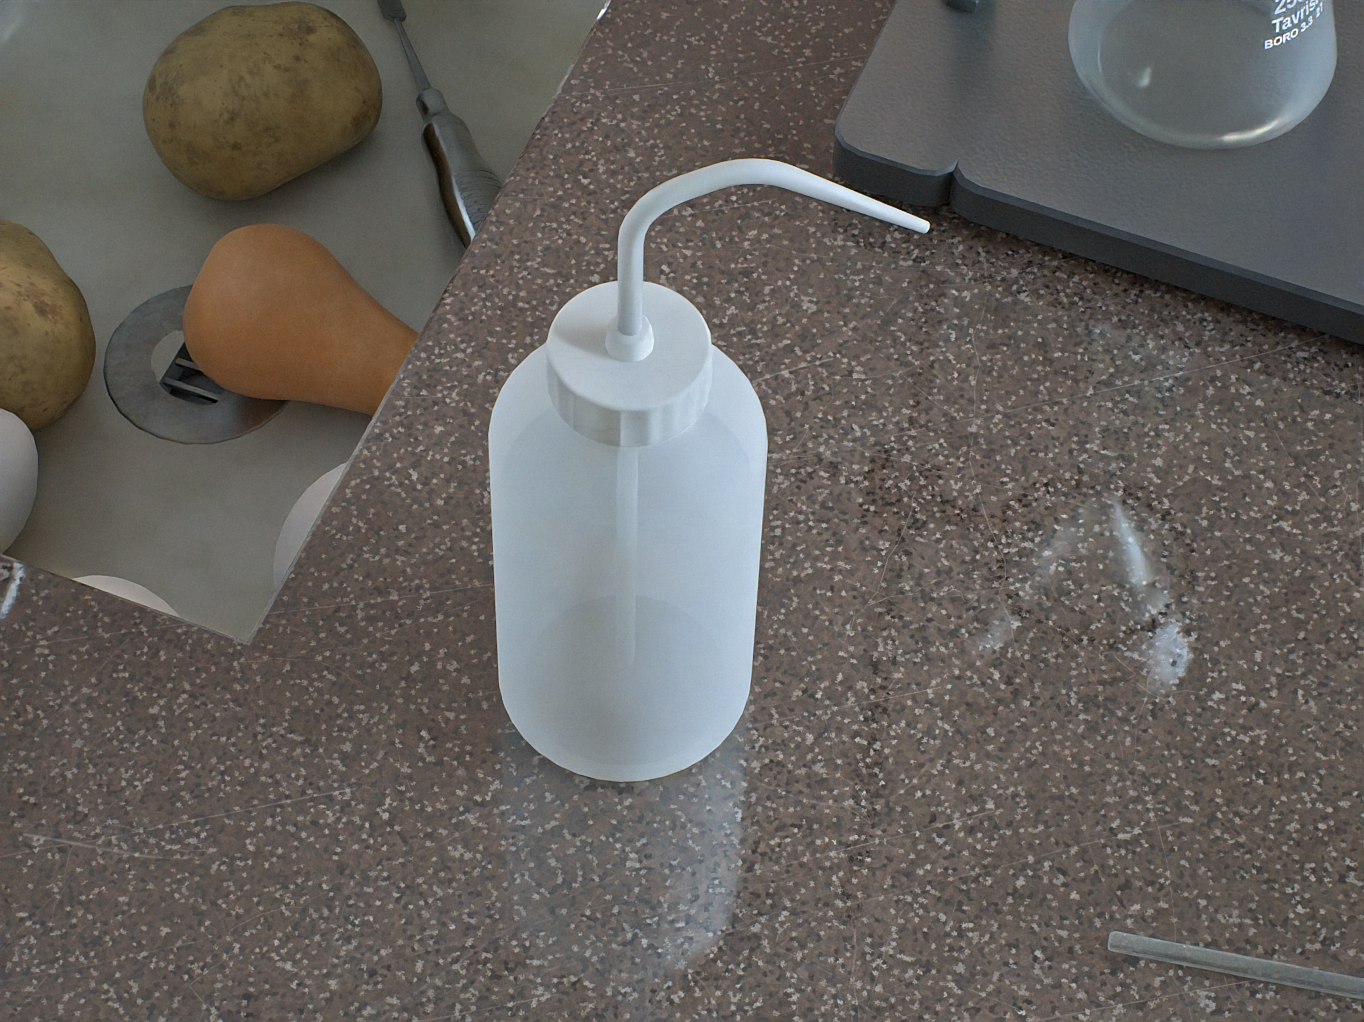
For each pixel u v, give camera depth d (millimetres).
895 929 968
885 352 1086
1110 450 1066
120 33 1449
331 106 1371
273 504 1314
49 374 1288
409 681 1013
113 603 1026
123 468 1323
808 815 989
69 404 1306
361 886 973
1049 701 1013
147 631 1021
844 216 1118
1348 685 1018
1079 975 961
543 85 1437
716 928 967
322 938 963
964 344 1089
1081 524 1049
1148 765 1001
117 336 1358
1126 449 1066
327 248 1387
